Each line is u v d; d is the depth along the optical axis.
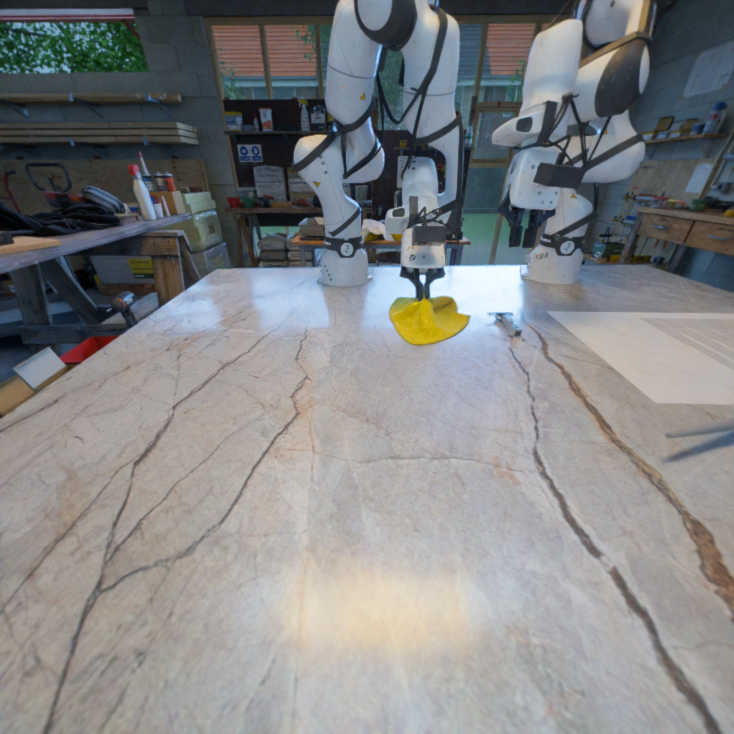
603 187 3.781
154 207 1.842
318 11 3.037
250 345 0.663
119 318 1.836
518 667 0.231
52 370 1.194
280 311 0.826
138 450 0.412
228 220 4.005
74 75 3.293
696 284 1.014
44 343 1.864
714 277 2.615
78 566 0.291
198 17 3.064
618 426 0.449
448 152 0.742
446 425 0.452
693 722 0.207
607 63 0.561
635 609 0.261
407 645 0.242
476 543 0.308
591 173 0.873
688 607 0.262
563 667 0.231
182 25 3.094
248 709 0.213
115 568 0.289
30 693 0.220
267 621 0.255
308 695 0.219
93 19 3.218
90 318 2.234
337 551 0.302
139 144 3.542
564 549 0.303
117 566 0.291
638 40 0.547
